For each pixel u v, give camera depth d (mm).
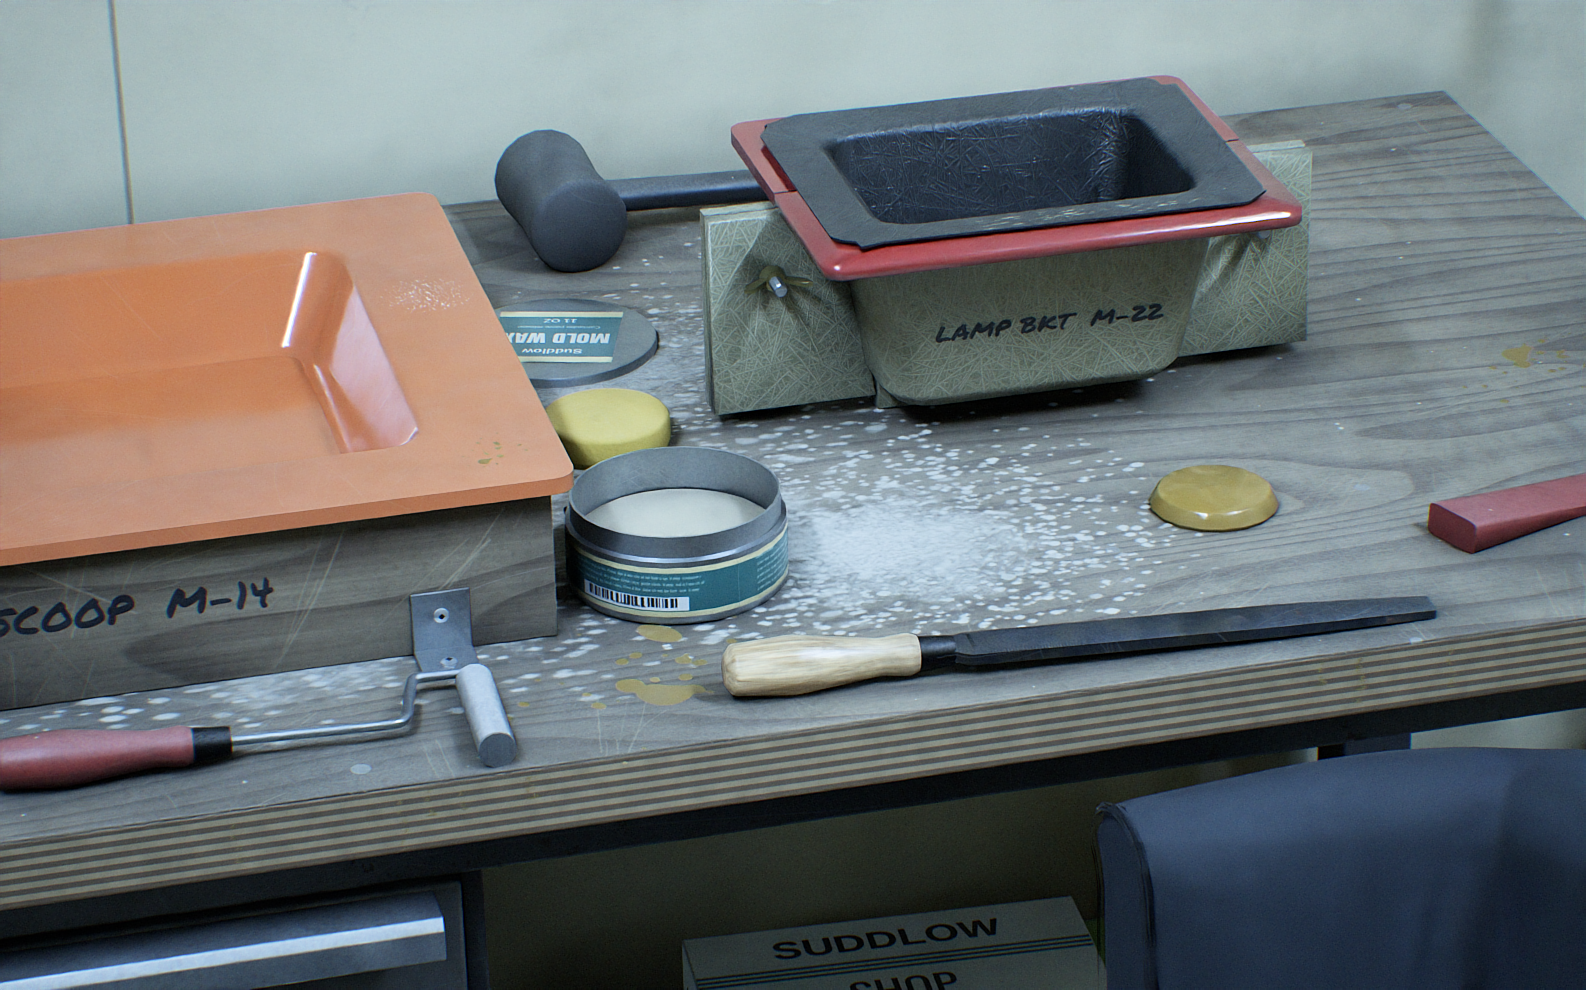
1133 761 2385
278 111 2884
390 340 2480
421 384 2428
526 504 2336
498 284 2789
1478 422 2584
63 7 2821
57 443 2490
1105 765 2382
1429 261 2792
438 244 2600
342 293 2569
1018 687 2313
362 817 2238
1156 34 3015
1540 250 2804
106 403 2535
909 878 3244
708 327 2573
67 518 2291
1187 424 2589
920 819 3226
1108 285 2545
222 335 2588
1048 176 2658
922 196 2643
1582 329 2696
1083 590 2408
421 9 2880
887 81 2981
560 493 2327
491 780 2247
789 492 2521
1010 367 2561
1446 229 2836
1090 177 2664
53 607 2294
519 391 2418
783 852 3209
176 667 2325
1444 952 2217
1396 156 2946
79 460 2470
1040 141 2652
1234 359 2668
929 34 2974
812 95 2972
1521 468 2529
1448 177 2913
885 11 2960
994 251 2474
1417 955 2217
